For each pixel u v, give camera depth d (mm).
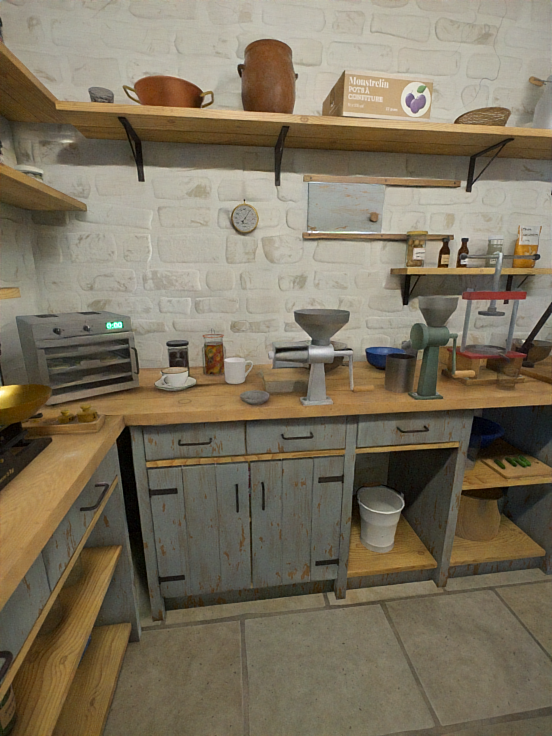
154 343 1625
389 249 1652
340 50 1416
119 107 1154
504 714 1081
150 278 1548
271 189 1522
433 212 1637
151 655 1245
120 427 1062
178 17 1322
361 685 1156
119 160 1416
